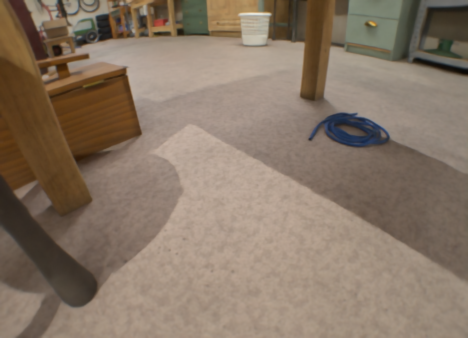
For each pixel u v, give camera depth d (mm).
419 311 175
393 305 185
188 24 3274
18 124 207
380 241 247
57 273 164
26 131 216
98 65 473
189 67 1087
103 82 381
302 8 2349
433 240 239
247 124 511
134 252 247
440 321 165
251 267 232
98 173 375
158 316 189
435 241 237
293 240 258
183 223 283
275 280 219
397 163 376
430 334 158
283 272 225
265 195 321
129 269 229
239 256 243
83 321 178
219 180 351
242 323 185
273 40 2195
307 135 463
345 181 340
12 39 173
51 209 302
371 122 505
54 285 167
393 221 270
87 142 411
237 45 1837
